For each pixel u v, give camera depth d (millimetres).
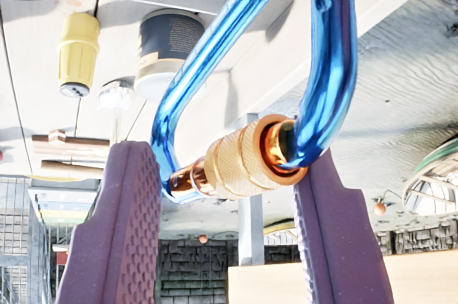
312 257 86
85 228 103
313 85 82
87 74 475
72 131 902
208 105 728
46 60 586
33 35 516
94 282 91
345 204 92
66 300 90
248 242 555
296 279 409
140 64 481
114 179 114
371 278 79
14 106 749
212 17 499
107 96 664
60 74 471
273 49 506
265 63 526
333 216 91
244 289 521
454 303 231
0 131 880
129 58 598
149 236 117
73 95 490
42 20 484
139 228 109
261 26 519
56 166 1125
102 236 100
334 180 98
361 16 347
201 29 497
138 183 116
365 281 79
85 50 473
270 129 94
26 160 1122
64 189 2215
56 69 616
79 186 2250
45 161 1121
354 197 93
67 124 858
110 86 657
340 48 80
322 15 82
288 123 93
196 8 428
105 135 939
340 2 81
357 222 89
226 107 647
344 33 80
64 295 91
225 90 655
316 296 81
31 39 525
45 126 863
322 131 84
